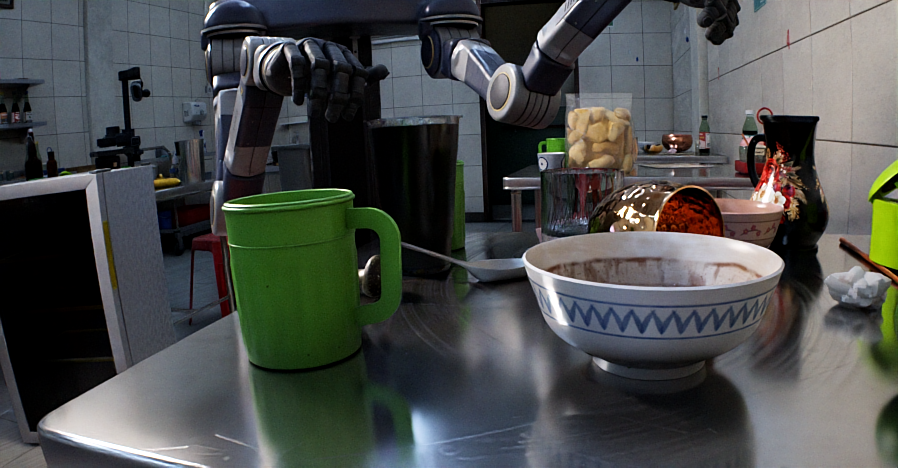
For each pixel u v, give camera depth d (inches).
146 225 72.14
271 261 12.83
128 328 64.29
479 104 218.71
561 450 9.73
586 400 11.55
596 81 207.46
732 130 104.16
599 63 205.68
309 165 107.49
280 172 111.10
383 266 13.87
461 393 12.17
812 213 22.74
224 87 37.46
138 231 69.36
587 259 15.44
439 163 21.35
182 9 210.26
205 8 223.56
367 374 13.30
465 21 41.99
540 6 255.69
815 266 21.16
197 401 11.86
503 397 11.90
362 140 49.34
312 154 48.52
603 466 9.14
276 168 141.61
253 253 12.86
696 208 18.71
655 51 200.23
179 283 149.93
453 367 13.56
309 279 13.14
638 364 11.63
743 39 90.34
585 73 207.65
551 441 10.05
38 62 145.73
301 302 13.14
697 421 10.33
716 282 14.39
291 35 43.73
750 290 10.42
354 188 50.02
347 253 13.93
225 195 34.41
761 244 20.85
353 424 10.92
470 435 10.40
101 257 59.66
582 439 10.05
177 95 213.17
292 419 11.12
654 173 66.97
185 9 212.07
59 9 150.56
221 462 9.46
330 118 21.73
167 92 207.20
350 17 41.13
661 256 15.46
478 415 11.16
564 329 12.01
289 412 11.42
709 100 127.85
